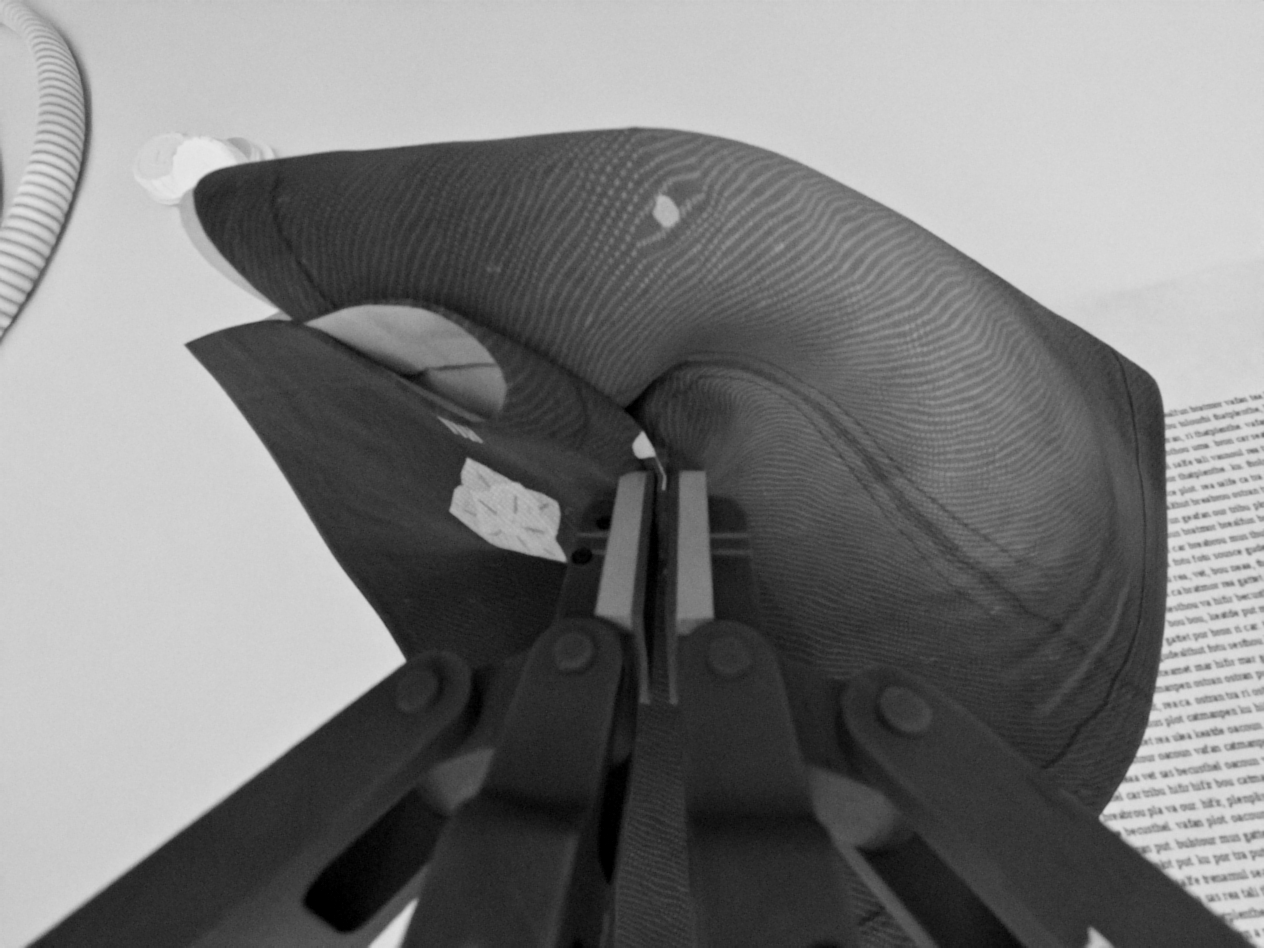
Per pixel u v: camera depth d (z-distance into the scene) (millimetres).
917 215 187
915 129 197
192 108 262
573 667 61
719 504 94
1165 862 127
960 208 185
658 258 73
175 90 268
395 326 86
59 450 213
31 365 229
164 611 186
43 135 247
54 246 248
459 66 242
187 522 195
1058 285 172
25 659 189
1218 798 129
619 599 72
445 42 248
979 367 90
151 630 185
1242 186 172
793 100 209
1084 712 130
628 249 72
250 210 89
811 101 207
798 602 151
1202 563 144
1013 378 95
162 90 269
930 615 130
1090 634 123
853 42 213
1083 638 124
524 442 78
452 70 242
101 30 292
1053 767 131
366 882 63
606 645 65
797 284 79
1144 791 132
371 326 89
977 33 205
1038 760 132
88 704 180
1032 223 179
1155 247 171
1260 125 177
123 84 275
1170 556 145
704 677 60
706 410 113
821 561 146
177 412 210
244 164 96
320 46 261
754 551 155
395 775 54
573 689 60
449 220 79
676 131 75
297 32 266
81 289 237
